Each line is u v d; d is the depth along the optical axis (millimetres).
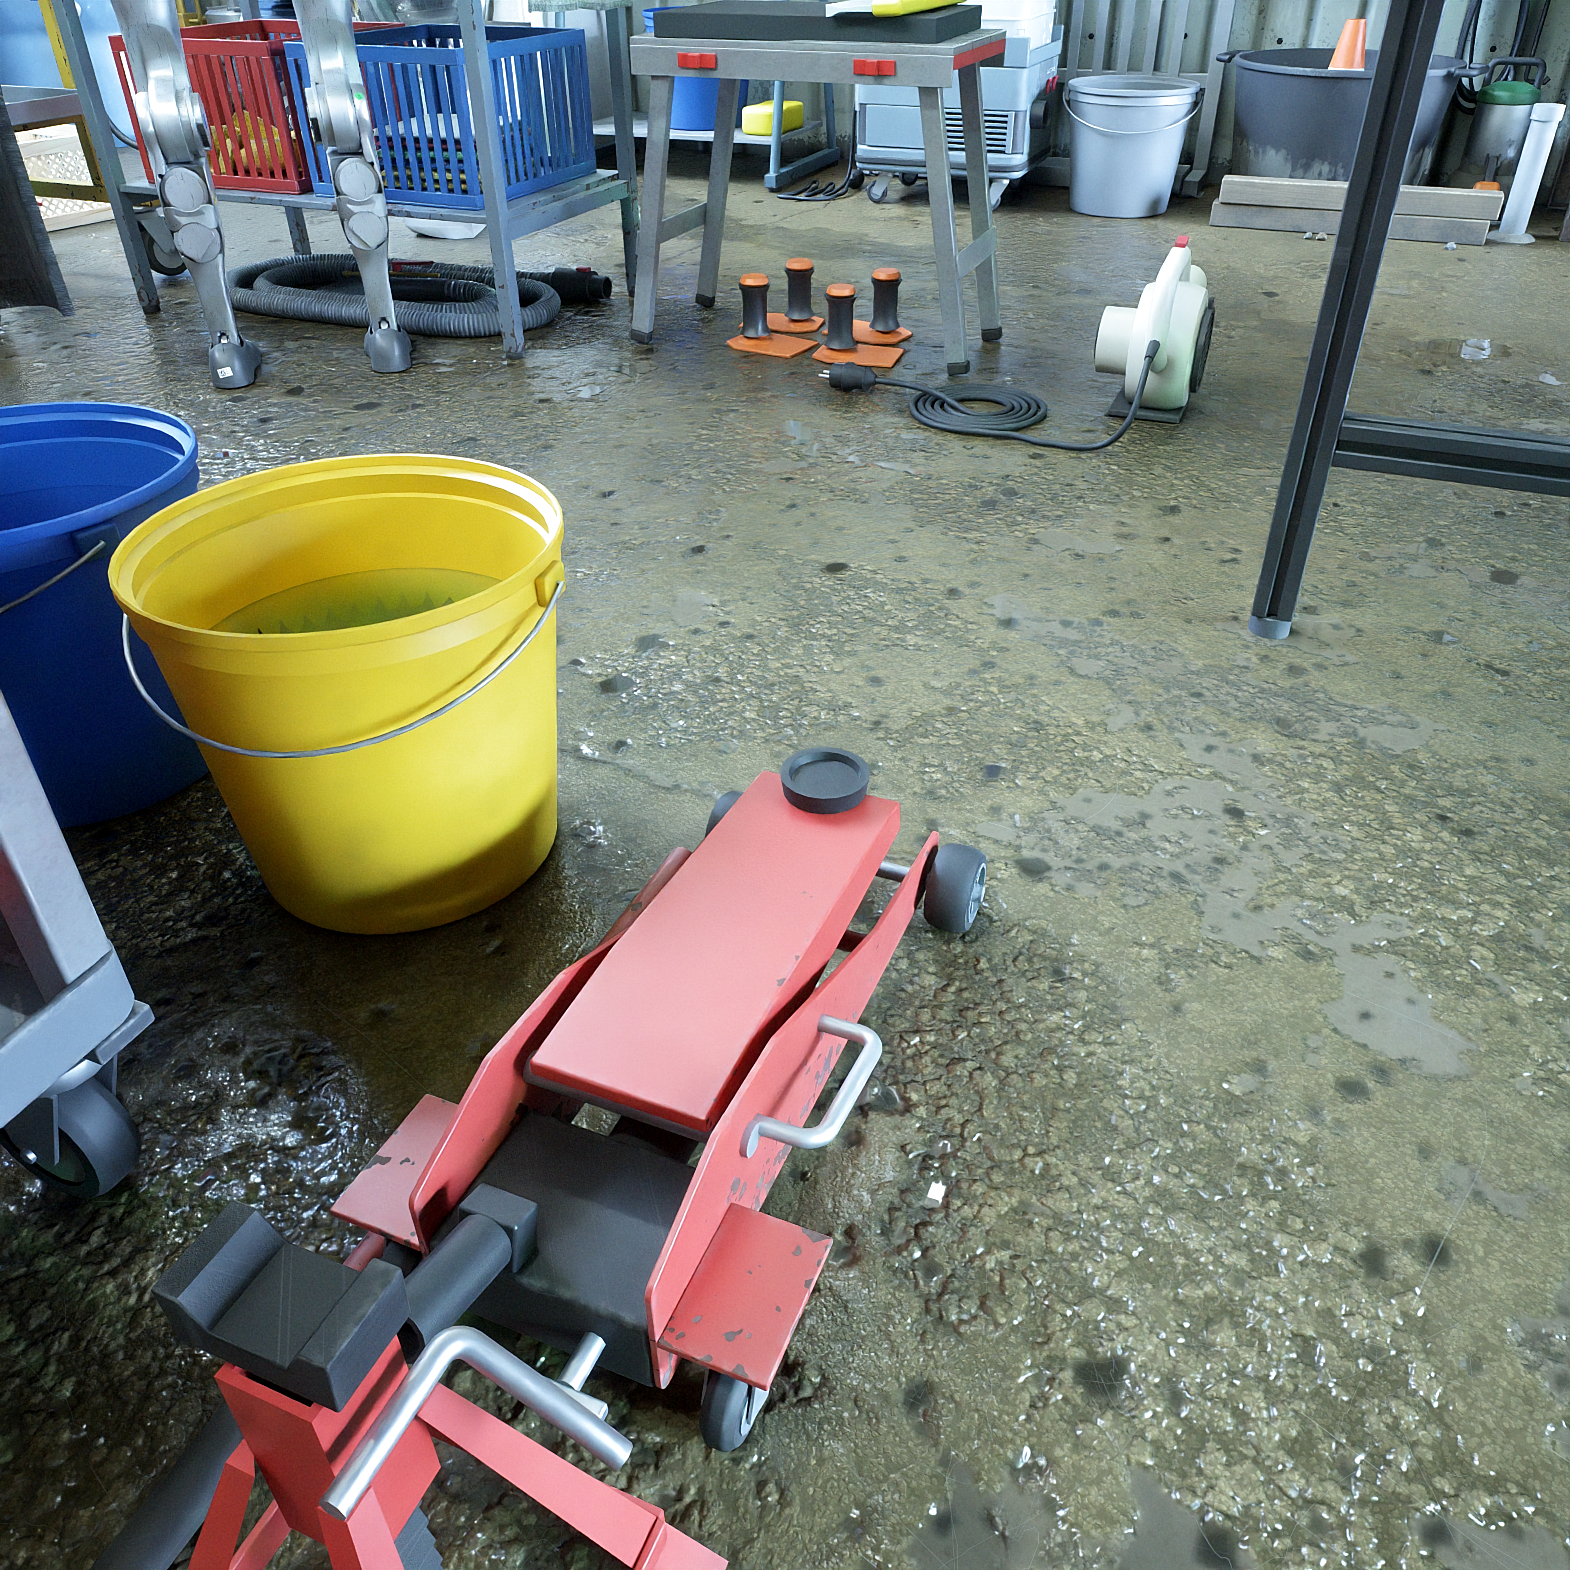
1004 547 1433
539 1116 659
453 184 1940
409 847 850
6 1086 586
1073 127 2850
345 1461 388
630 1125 666
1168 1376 632
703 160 3549
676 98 3223
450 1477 592
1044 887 942
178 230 1812
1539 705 1149
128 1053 811
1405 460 1116
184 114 1729
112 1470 596
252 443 1720
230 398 1877
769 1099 645
